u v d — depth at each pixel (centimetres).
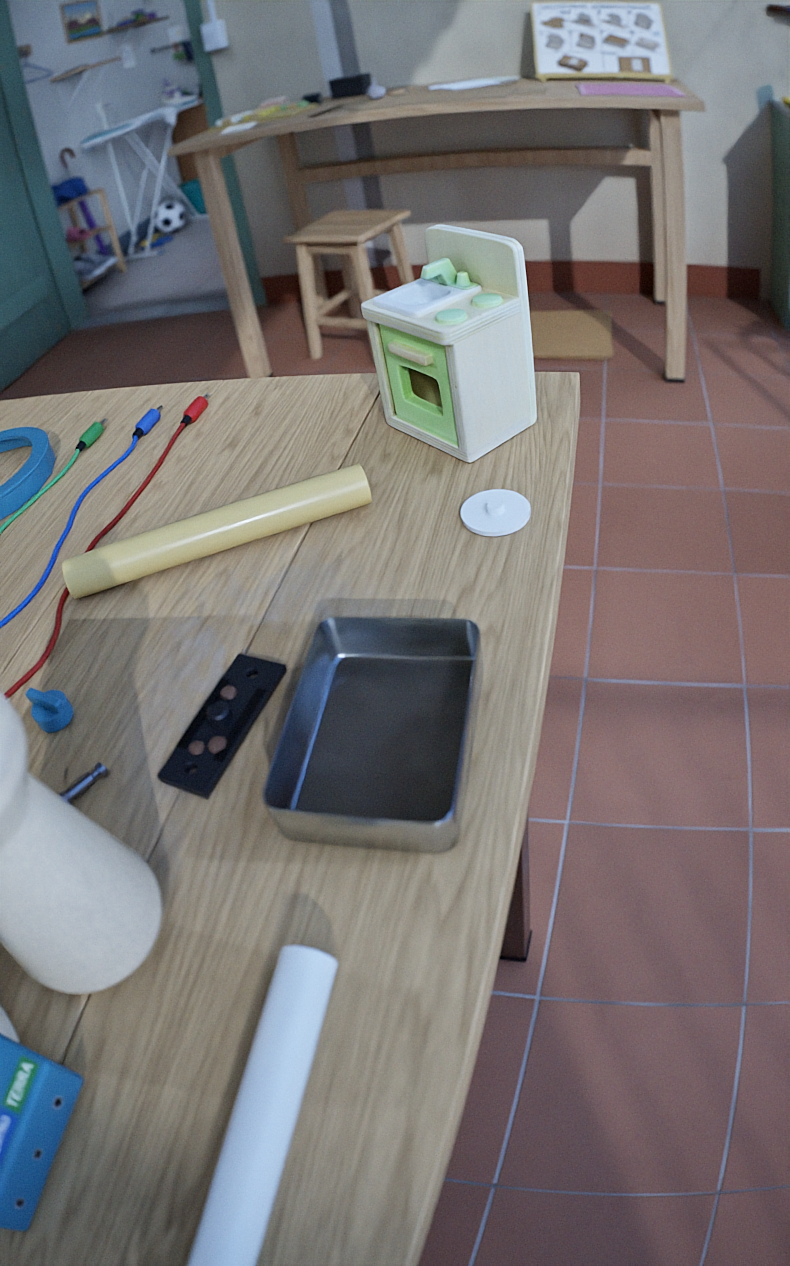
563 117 228.6
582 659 138.2
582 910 100.5
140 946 24.3
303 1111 20.4
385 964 24.9
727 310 247.4
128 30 392.3
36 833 21.0
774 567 147.7
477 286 46.4
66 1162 18.3
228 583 42.9
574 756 122.3
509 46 215.2
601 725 126.2
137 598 43.1
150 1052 22.4
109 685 37.9
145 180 448.7
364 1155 18.9
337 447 52.4
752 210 231.2
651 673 132.8
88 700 37.2
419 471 48.7
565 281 270.5
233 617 40.7
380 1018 23.2
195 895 27.9
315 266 279.3
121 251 436.7
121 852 25.7
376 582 41.2
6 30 241.6
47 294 308.7
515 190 251.6
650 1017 85.0
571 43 198.5
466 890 26.9
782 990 82.7
